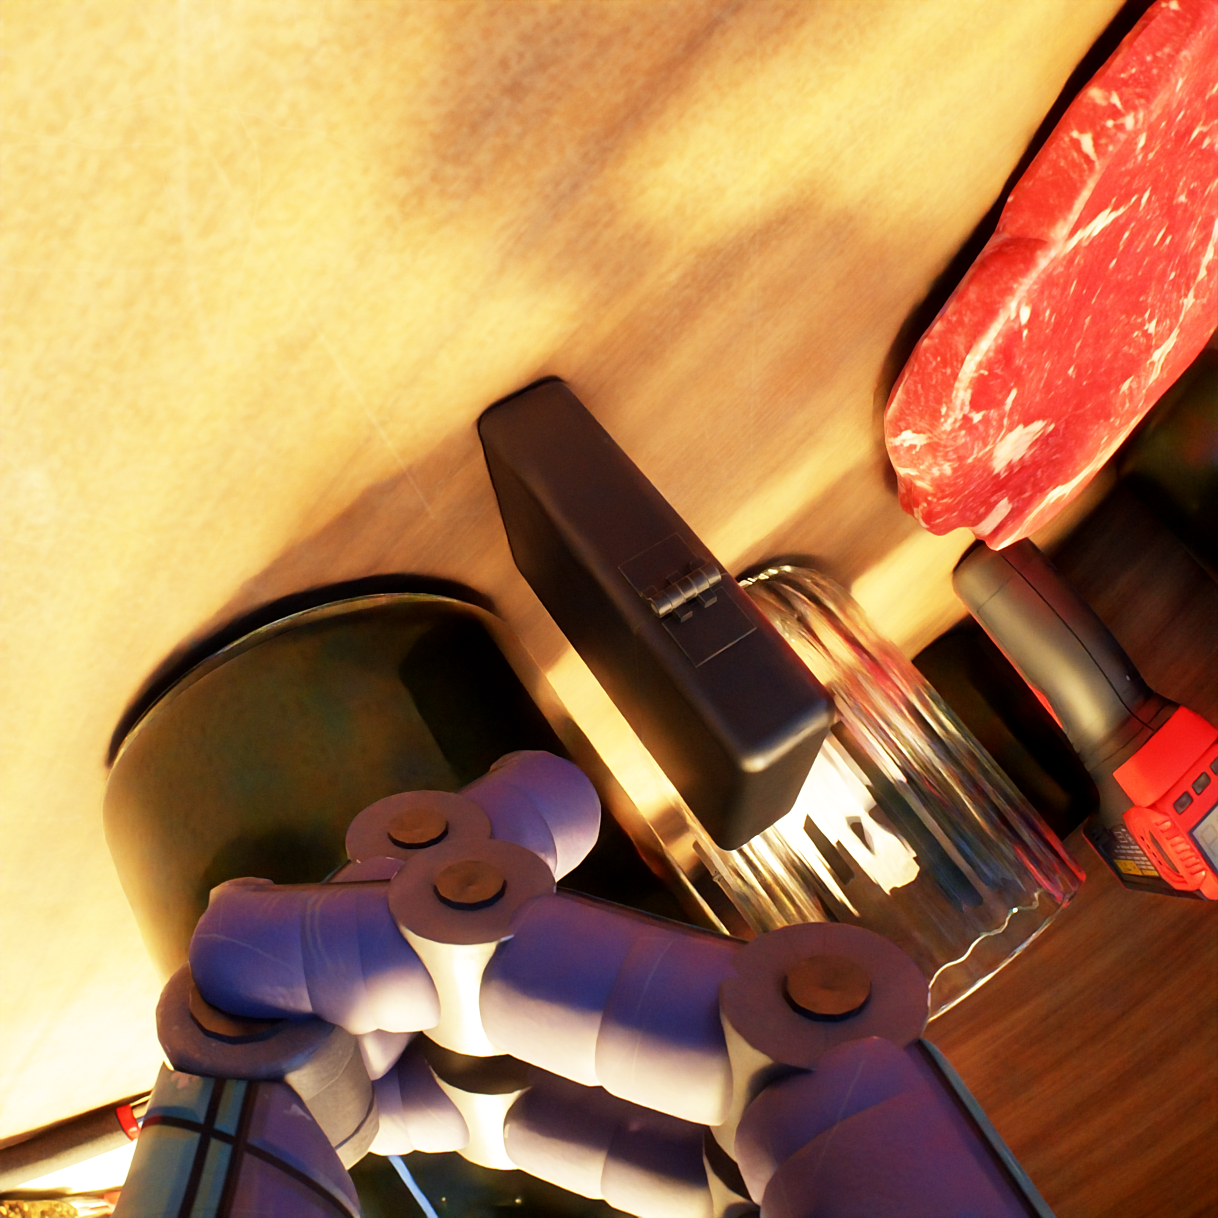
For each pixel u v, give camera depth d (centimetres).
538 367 11.1
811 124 10.3
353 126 7.1
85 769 11.4
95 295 6.8
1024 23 10.6
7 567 8.2
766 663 9.1
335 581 11.9
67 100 5.3
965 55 10.6
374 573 12.3
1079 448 22.4
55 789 11.3
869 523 22.0
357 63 6.6
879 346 15.6
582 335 11.1
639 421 13.3
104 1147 23.1
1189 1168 31.2
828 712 8.9
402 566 12.6
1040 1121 36.3
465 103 7.6
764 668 9.1
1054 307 14.3
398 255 8.6
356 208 7.9
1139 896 36.4
